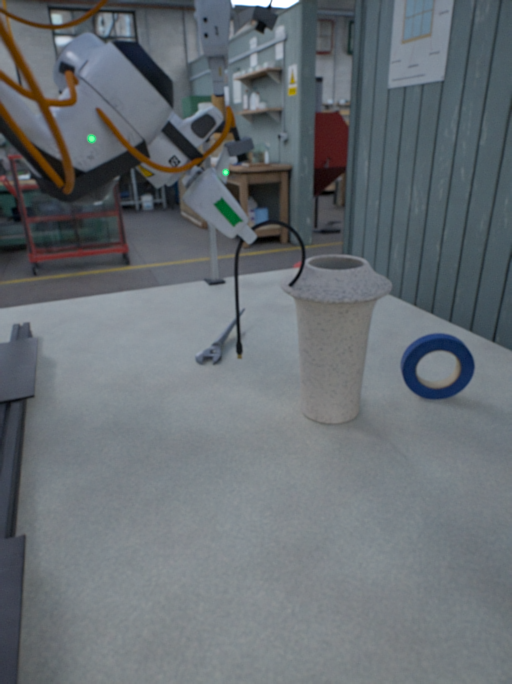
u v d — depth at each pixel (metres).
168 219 7.535
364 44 1.835
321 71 9.337
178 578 0.547
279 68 5.105
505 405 0.867
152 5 7.900
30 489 0.692
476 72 1.374
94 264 4.998
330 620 0.495
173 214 7.994
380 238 1.945
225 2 0.623
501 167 1.350
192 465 0.733
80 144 0.481
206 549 0.584
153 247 5.682
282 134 5.293
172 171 0.538
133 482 0.701
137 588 0.536
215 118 0.596
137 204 8.265
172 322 1.294
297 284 0.737
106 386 0.972
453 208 1.546
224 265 4.822
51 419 0.863
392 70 1.701
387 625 0.489
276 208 5.923
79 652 0.471
